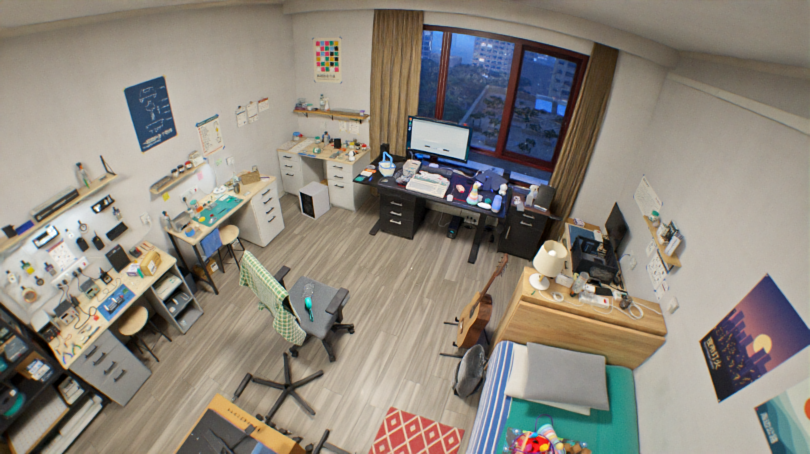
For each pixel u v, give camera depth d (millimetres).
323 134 3950
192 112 2399
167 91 2048
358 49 3205
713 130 1427
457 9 2450
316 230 3696
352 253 3420
